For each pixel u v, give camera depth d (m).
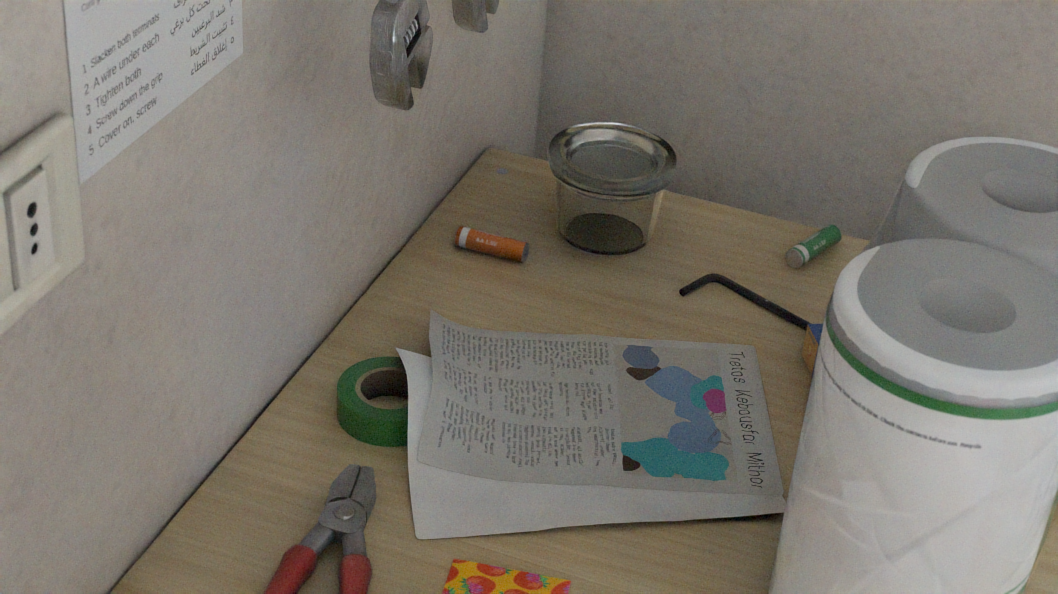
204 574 0.884
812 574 0.781
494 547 0.917
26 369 0.742
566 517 0.938
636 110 1.363
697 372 1.061
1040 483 0.730
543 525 0.931
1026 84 1.238
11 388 0.734
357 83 1.015
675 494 0.963
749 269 1.166
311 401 1.010
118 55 0.746
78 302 0.770
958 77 1.254
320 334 1.063
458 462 0.964
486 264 1.147
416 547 0.912
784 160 1.339
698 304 1.126
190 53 0.808
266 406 1.010
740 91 1.322
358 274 1.099
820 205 1.348
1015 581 0.766
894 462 0.720
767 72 1.306
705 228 1.207
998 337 0.716
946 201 0.808
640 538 0.931
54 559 0.810
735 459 0.992
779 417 1.031
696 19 1.304
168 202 0.827
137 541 0.891
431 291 1.116
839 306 0.731
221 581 0.880
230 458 0.962
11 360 0.729
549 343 1.076
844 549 0.758
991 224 0.794
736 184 1.365
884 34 1.257
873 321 0.719
